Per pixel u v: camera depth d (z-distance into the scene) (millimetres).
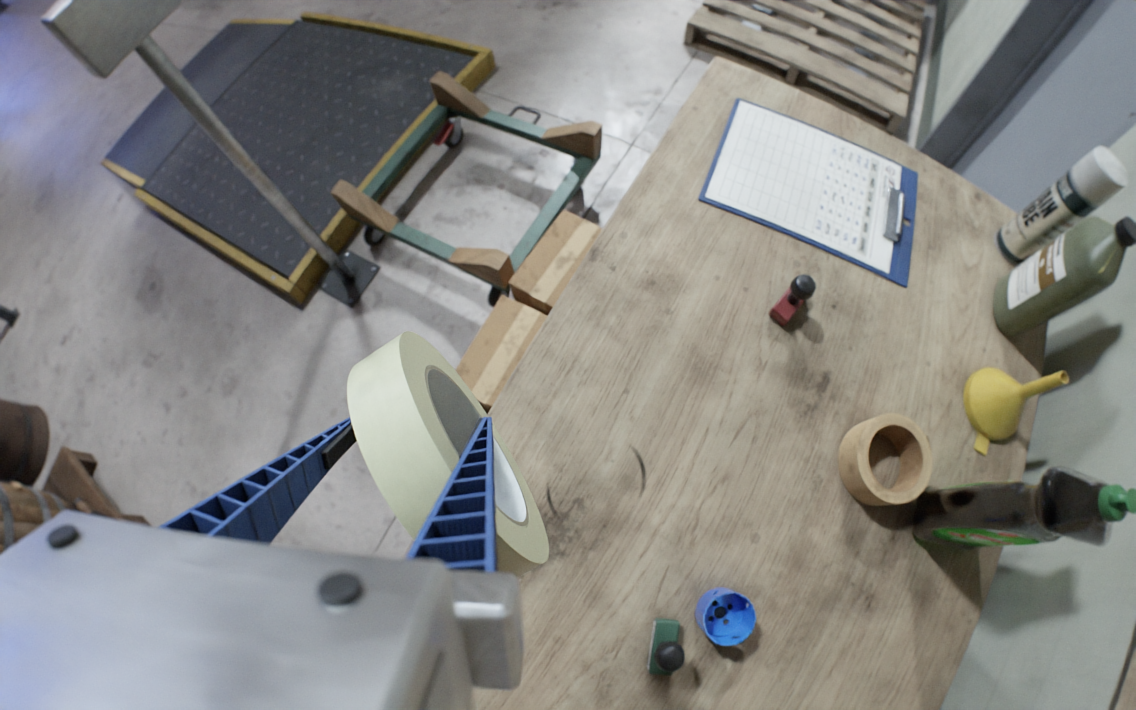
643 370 576
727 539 517
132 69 2290
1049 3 850
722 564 510
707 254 614
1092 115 731
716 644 486
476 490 131
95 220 1904
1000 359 550
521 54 1943
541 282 1266
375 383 169
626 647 492
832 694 457
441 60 1866
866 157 646
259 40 2083
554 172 1737
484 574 86
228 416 1550
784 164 646
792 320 583
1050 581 404
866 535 505
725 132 667
